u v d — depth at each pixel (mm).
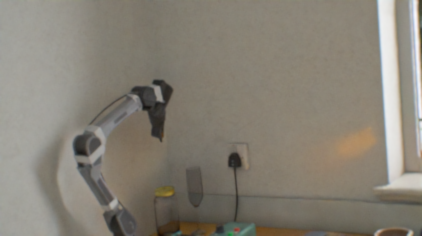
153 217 3613
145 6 3566
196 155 3630
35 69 3035
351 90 3262
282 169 3451
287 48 3358
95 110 3303
